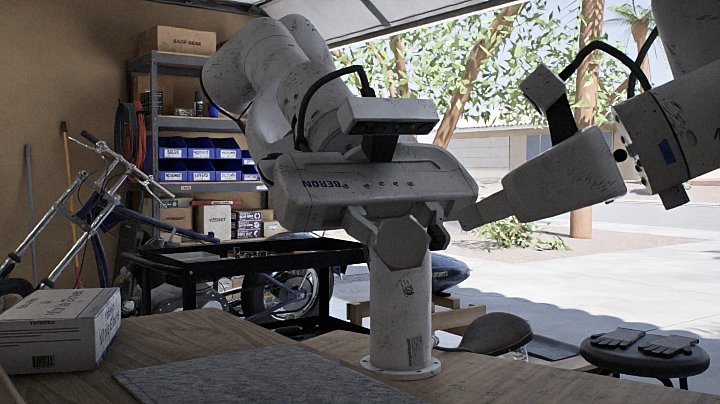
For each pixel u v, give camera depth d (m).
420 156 0.670
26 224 4.998
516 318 2.346
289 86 0.718
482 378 1.010
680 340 1.950
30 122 4.985
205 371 0.812
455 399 0.919
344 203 0.583
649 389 0.961
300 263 2.271
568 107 0.530
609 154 0.457
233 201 5.318
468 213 0.529
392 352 1.014
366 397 0.721
